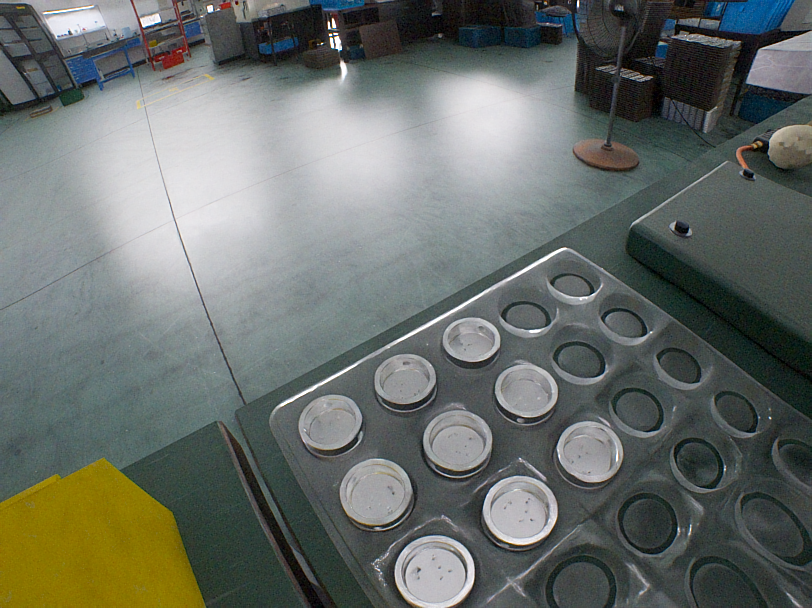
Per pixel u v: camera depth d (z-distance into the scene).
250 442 0.266
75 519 0.126
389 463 0.233
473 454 0.244
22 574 0.096
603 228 0.403
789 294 0.265
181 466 0.253
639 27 1.827
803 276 0.277
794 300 0.260
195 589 0.188
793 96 2.428
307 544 0.215
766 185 0.388
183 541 0.214
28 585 0.096
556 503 0.205
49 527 0.112
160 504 0.217
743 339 0.283
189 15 8.434
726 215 0.348
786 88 0.203
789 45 0.207
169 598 0.157
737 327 0.288
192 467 0.253
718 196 0.373
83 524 0.129
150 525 0.186
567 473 0.218
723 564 0.175
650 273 0.350
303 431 0.252
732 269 0.292
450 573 0.194
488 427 0.244
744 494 0.198
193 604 0.174
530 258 0.378
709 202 0.366
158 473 0.249
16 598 0.092
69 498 0.130
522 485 0.220
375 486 0.234
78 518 0.128
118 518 0.158
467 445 0.246
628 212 0.421
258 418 0.280
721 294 0.291
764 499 0.194
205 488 0.241
